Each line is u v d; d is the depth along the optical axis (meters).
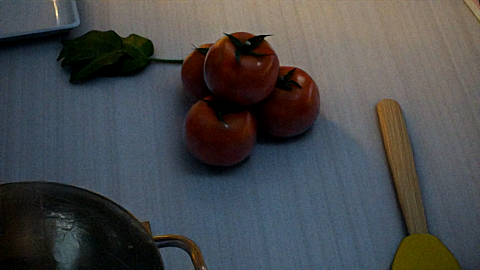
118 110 0.928
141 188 0.865
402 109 0.943
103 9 1.025
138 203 0.853
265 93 0.858
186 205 0.854
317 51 0.993
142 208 0.850
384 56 0.992
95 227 0.725
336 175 0.884
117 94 0.942
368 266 0.818
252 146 0.872
